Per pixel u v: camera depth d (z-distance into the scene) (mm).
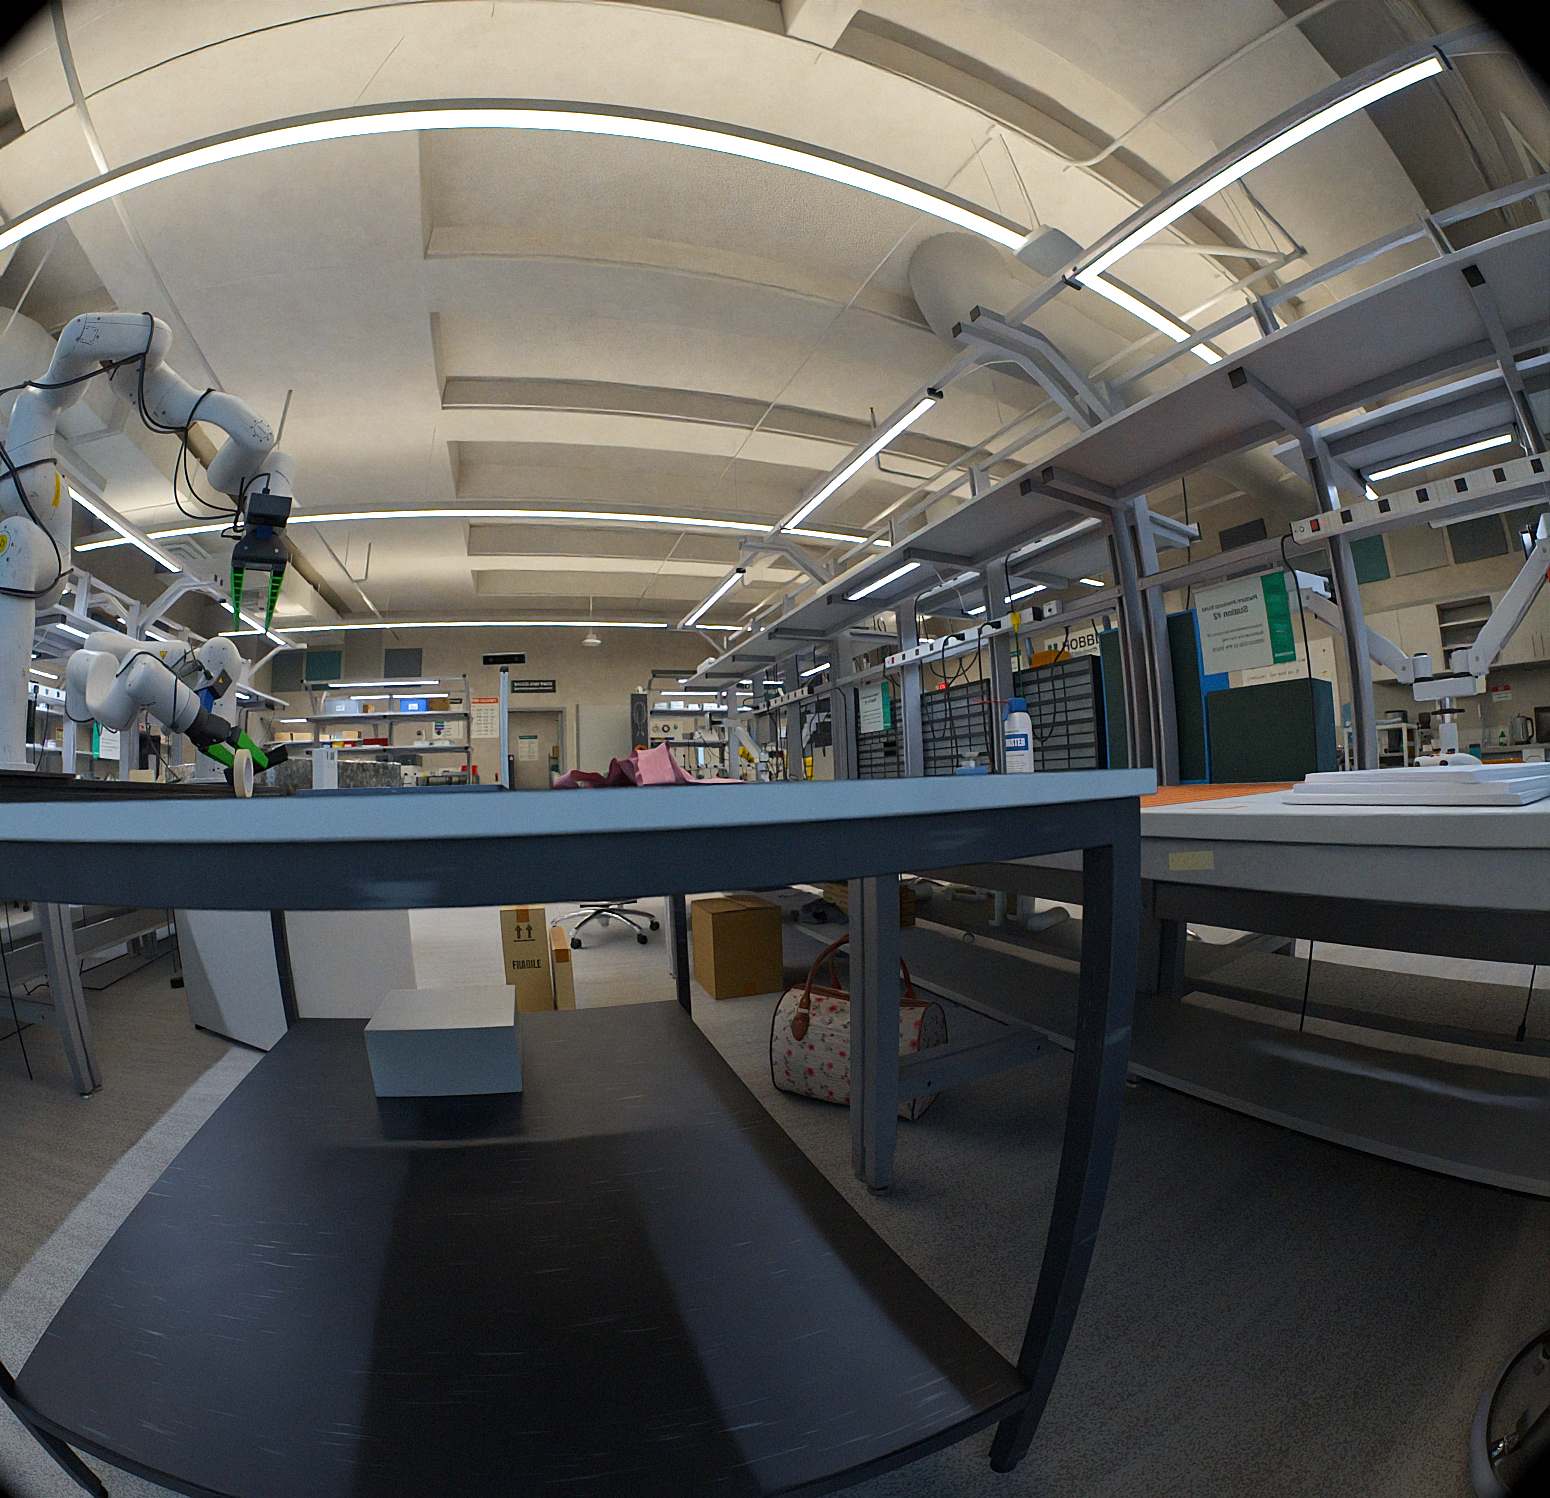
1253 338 2861
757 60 1515
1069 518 1651
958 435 5299
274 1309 457
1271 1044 993
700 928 2757
